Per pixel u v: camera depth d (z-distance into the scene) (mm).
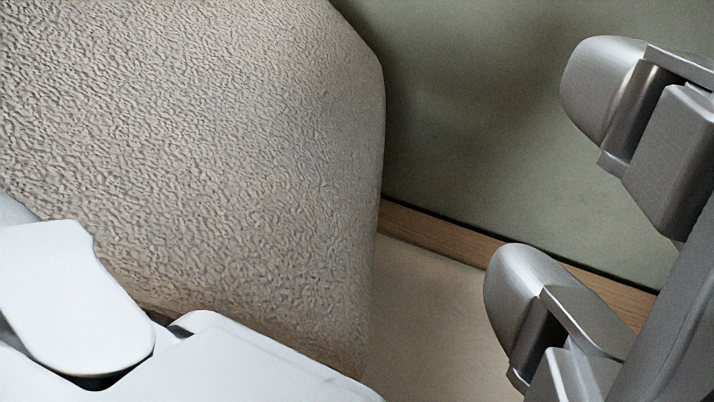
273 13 350
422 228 602
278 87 317
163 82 290
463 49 511
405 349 510
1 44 262
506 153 588
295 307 256
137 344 63
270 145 292
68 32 283
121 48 292
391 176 612
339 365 266
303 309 259
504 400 524
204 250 245
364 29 500
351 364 268
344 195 315
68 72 271
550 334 163
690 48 506
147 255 234
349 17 493
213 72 306
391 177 613
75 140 253
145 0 316
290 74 327
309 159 303
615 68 144
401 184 620
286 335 251
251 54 324
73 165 245
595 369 134
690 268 74
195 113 286
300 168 295
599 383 130
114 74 281
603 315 155
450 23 495
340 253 291
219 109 293
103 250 227
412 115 559
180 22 318
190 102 289
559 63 518
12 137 241
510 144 580
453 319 550
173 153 269
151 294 231
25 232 75
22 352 60
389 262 554
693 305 65
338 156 324
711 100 115
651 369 70
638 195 120
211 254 246
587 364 136
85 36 286
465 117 559
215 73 306
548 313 160
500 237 672
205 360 64
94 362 60
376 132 378
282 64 329
